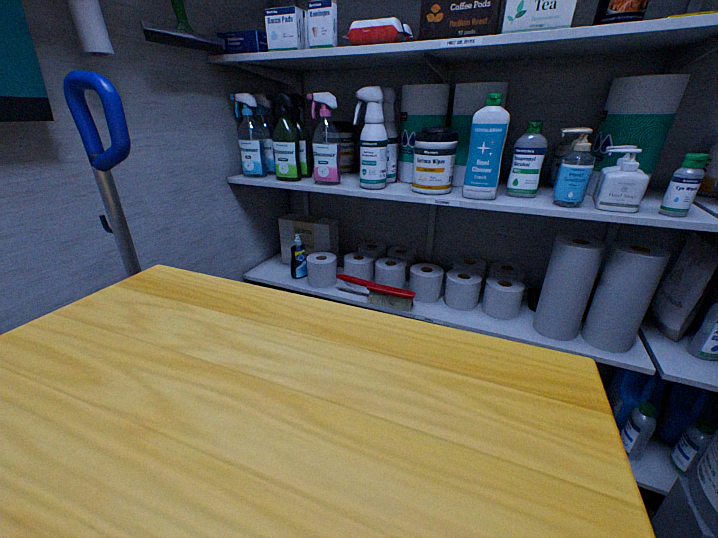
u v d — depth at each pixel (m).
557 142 1.082
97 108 0.814
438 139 0.902
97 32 0.710
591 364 0.338
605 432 0.269
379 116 0.957
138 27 0.867
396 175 1.233
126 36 0.846
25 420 0.283
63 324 0.402
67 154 0.776
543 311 0.989
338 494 0.226
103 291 0.472
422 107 1.015
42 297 0.781
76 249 0.824
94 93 0.804
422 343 0.366
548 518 0.214
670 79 0.790
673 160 0.992
